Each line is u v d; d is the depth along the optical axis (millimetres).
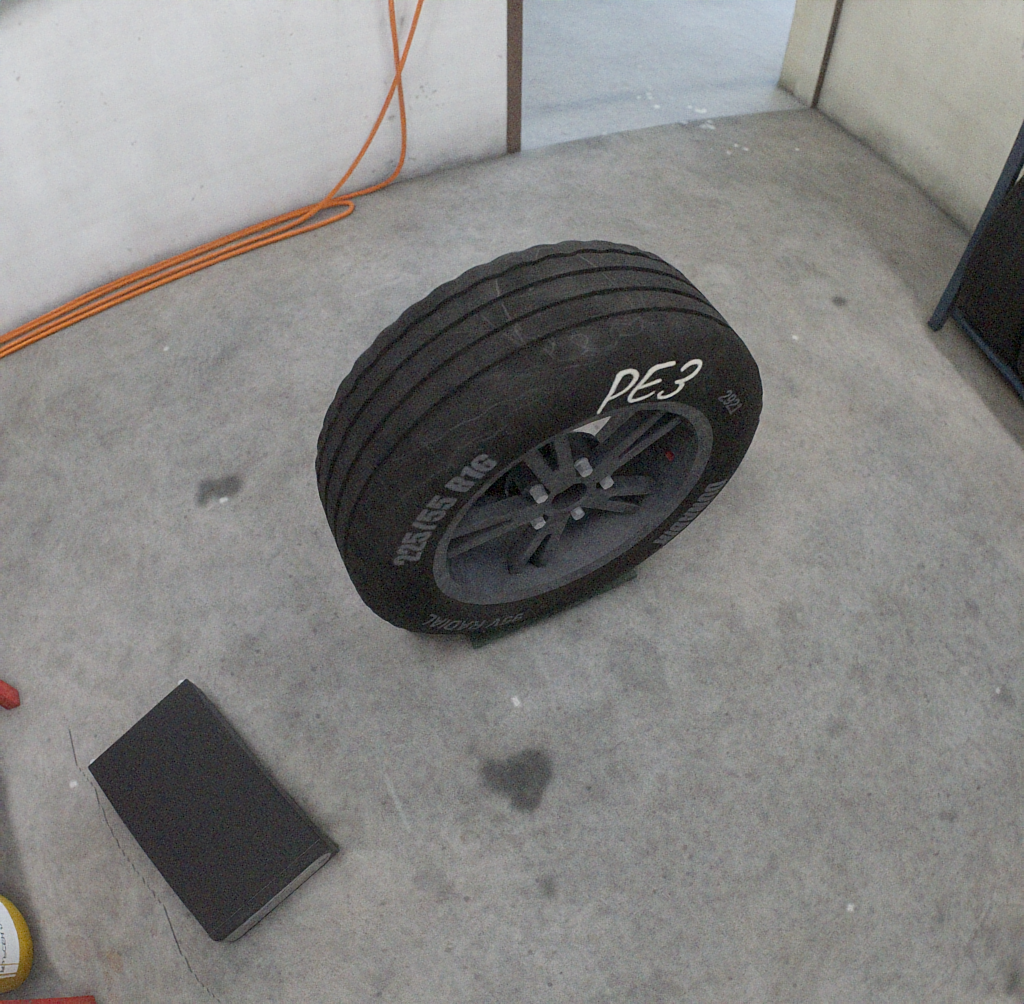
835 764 1167
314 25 1541
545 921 1048
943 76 1802
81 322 1797
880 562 1382
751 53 2724
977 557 1380
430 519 838
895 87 2027
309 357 1686
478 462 791
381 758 1199
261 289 1824
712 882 1071
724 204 2021
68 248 1711
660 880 1078
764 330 1730
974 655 1260
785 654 1286
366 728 1228
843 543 1408
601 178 2078
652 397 843
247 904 978
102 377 1679
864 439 1550
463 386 771
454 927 1044
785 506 1457
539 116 2296
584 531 1203
